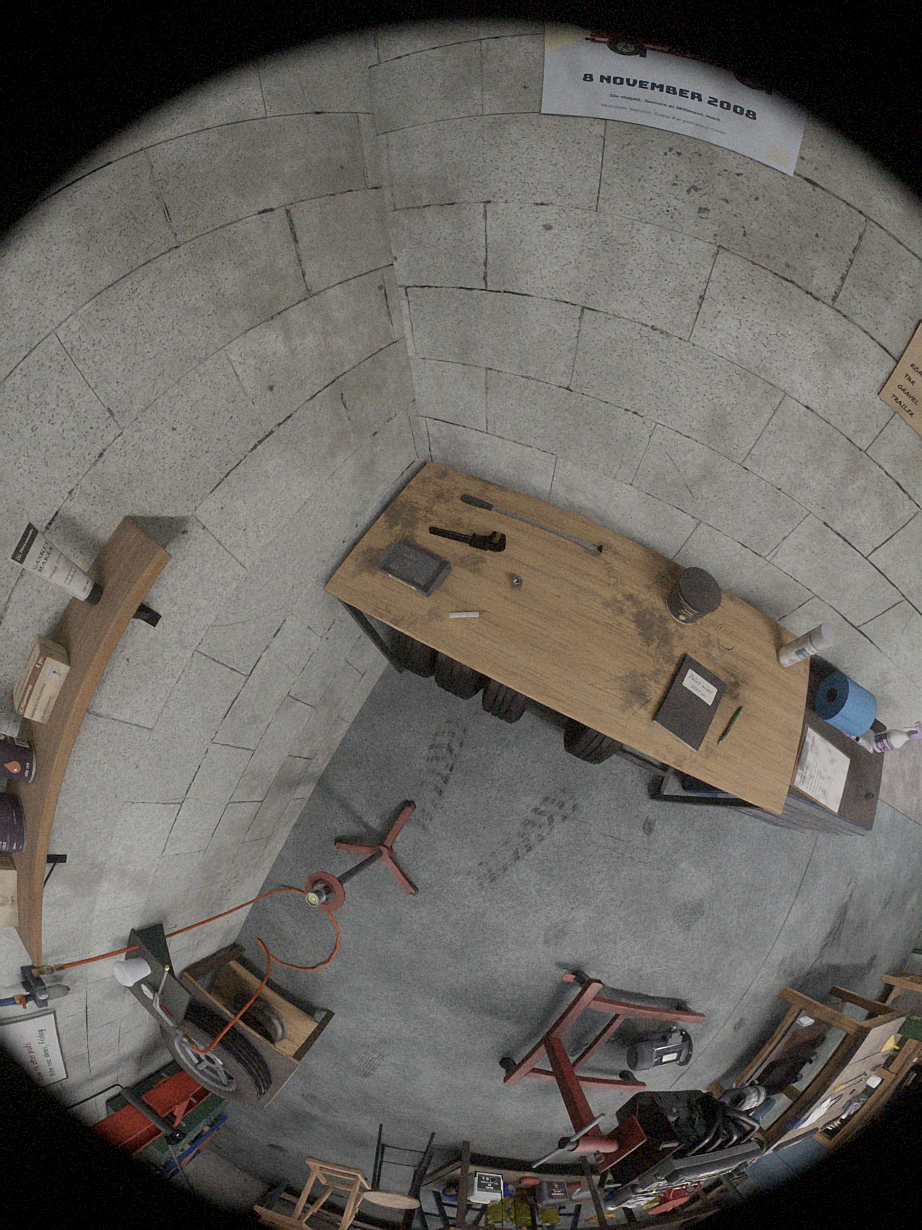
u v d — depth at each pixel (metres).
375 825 1.474
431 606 0.913
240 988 0.976
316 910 1.300
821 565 0.662
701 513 0.808
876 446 0.335
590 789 1.518
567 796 1.511
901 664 0.631
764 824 1.370
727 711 0.789
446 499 1.047
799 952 0.992
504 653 0.863
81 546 0.310
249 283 0.311
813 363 0.317
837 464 0.440
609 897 1.316
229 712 0.826
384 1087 0.829
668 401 0.599
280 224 0.253
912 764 1.310
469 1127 0.672
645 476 0.816
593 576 0.937
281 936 1.226
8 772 0.162
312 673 1.164
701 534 0.868
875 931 0.849
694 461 0.691
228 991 0.953
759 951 1.067
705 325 0.400
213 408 0.428
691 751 0.758
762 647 0.850
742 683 0.814
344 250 0.397
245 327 0.373
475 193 0.308
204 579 0.601
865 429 0.331
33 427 0.144
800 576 0.741
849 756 0.784
